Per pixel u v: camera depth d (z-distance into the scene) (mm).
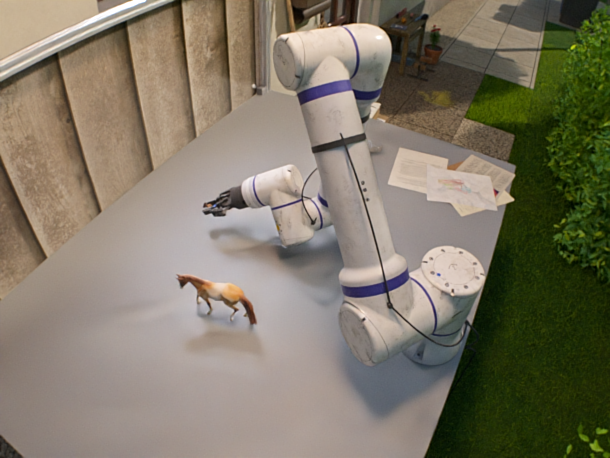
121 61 1388
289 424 1055
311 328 1261
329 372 1163
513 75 4520
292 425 1054
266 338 1231
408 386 1139
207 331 1238
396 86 4067
